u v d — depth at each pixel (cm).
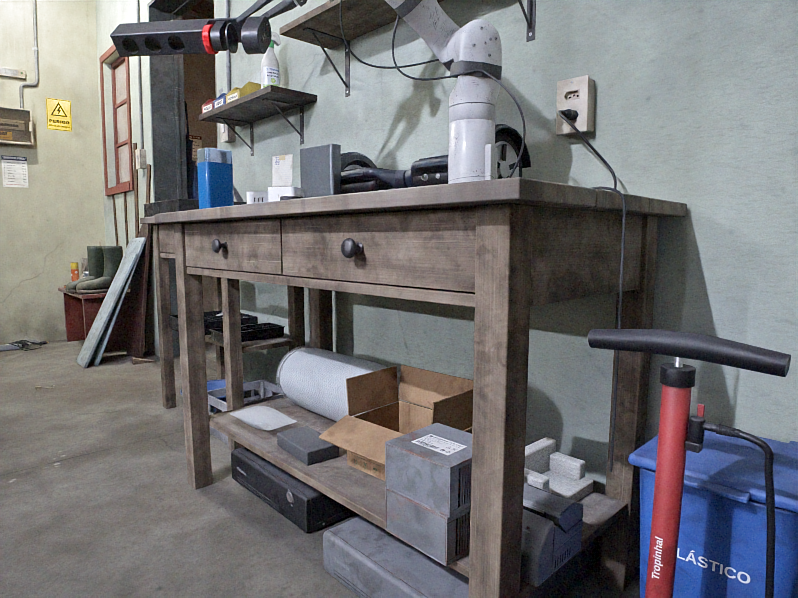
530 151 125.8
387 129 160.8
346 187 144.0
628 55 107.1
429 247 77.6
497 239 67.8
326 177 140.4
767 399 94.1
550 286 76.4
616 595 105.4
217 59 237.9
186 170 320.4
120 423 205.5
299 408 164.1
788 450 82.3
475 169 100.0
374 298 171.6
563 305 122.9
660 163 104.5
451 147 102.2
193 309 146.6
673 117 101.9
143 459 171.9
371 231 86.6
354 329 180.5
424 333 156.5
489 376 70.5
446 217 74.7
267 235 110.8
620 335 68.0
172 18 305.1
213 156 129.6
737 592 73.1
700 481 73.6
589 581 110.1
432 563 101.1
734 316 97.1
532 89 123.9
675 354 63.3
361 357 179.0
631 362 101.9
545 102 121.8
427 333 155.6
